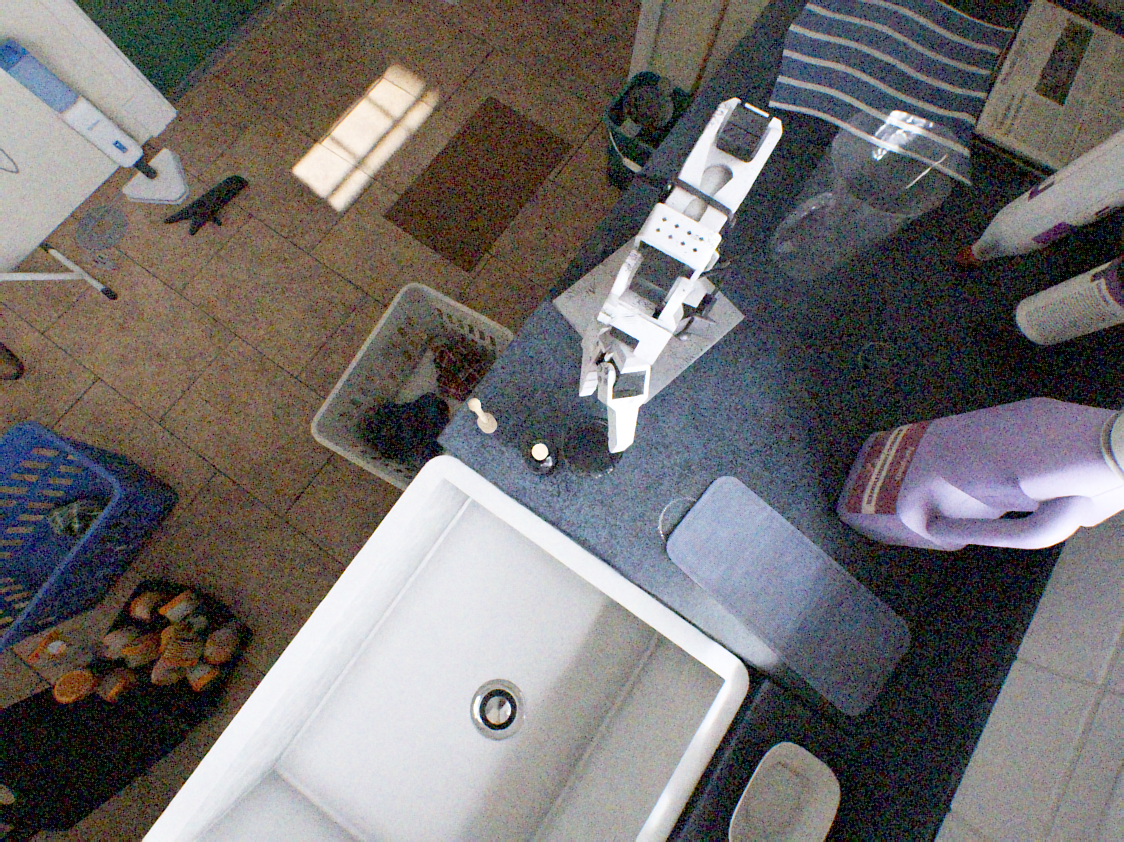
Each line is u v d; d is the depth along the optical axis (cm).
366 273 151.5
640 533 47.7
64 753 102.9
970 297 54.0
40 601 105.9
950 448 37.4
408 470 138.8
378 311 148.9
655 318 32.5
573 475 48.7
